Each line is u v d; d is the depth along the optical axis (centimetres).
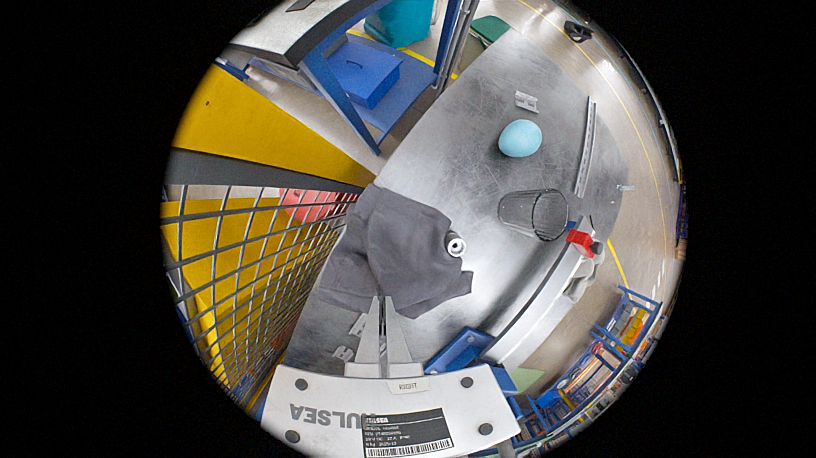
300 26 11.7
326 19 12.7
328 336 28.1
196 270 17.8
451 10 35.7
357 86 65.2
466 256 28.0
